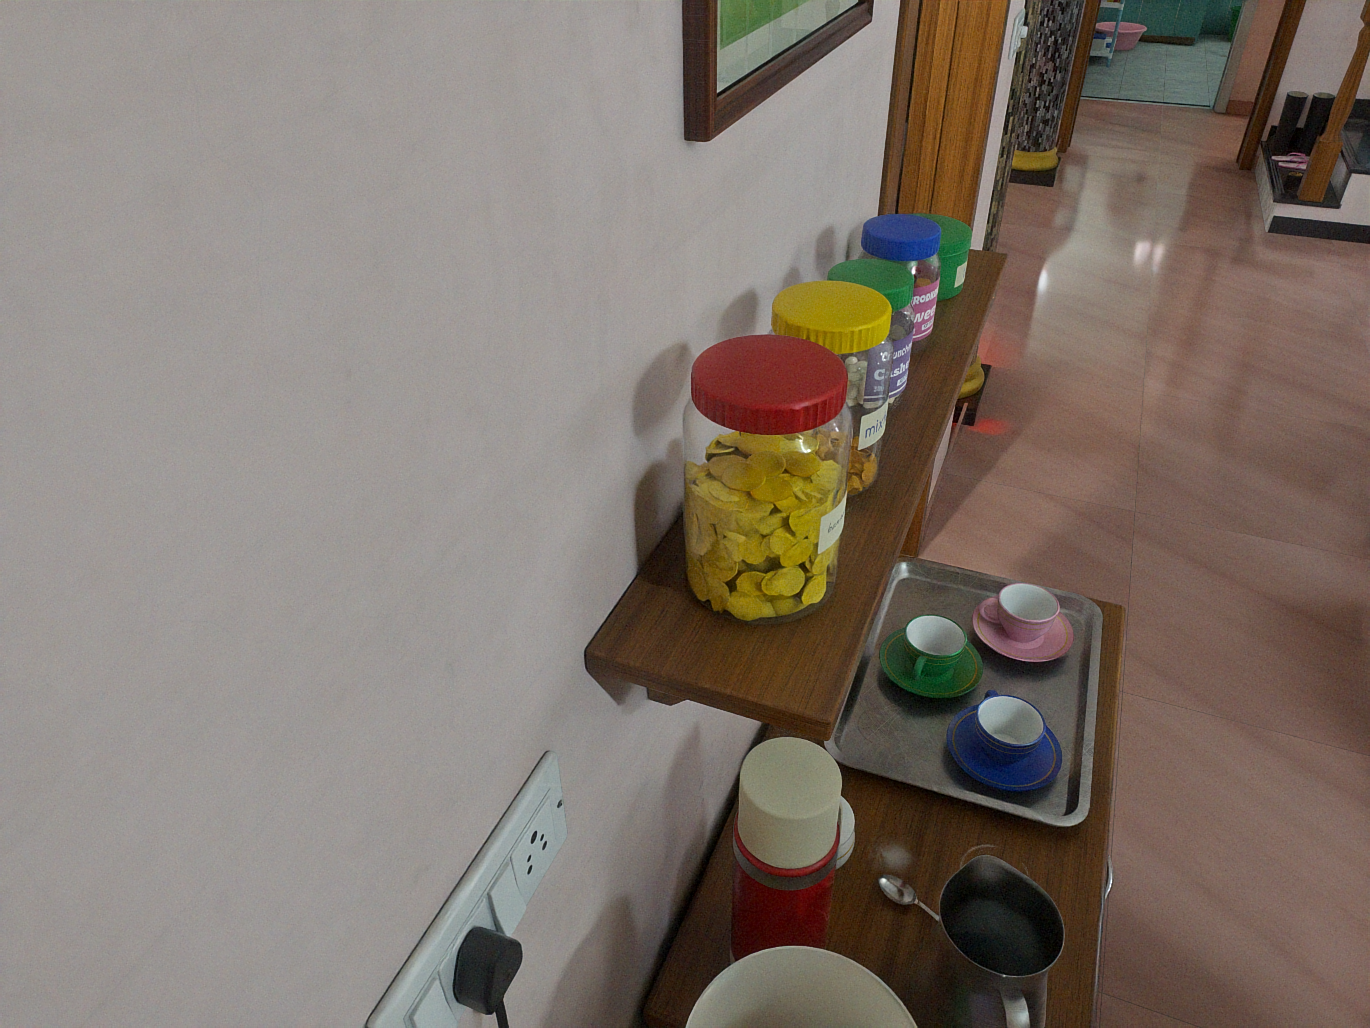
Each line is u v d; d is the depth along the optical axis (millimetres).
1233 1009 1756
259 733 369
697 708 951
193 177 289
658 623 666
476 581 496
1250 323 4016
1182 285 4334
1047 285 4352
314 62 322
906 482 799
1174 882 1962
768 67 695
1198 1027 1731
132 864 324
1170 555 2802
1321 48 5202
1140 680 2409
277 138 315
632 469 660
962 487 3090
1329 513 2956
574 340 539
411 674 458
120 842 317
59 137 249
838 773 824
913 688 1263
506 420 489
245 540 340
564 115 477
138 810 322
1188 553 2809
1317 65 5248
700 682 622
